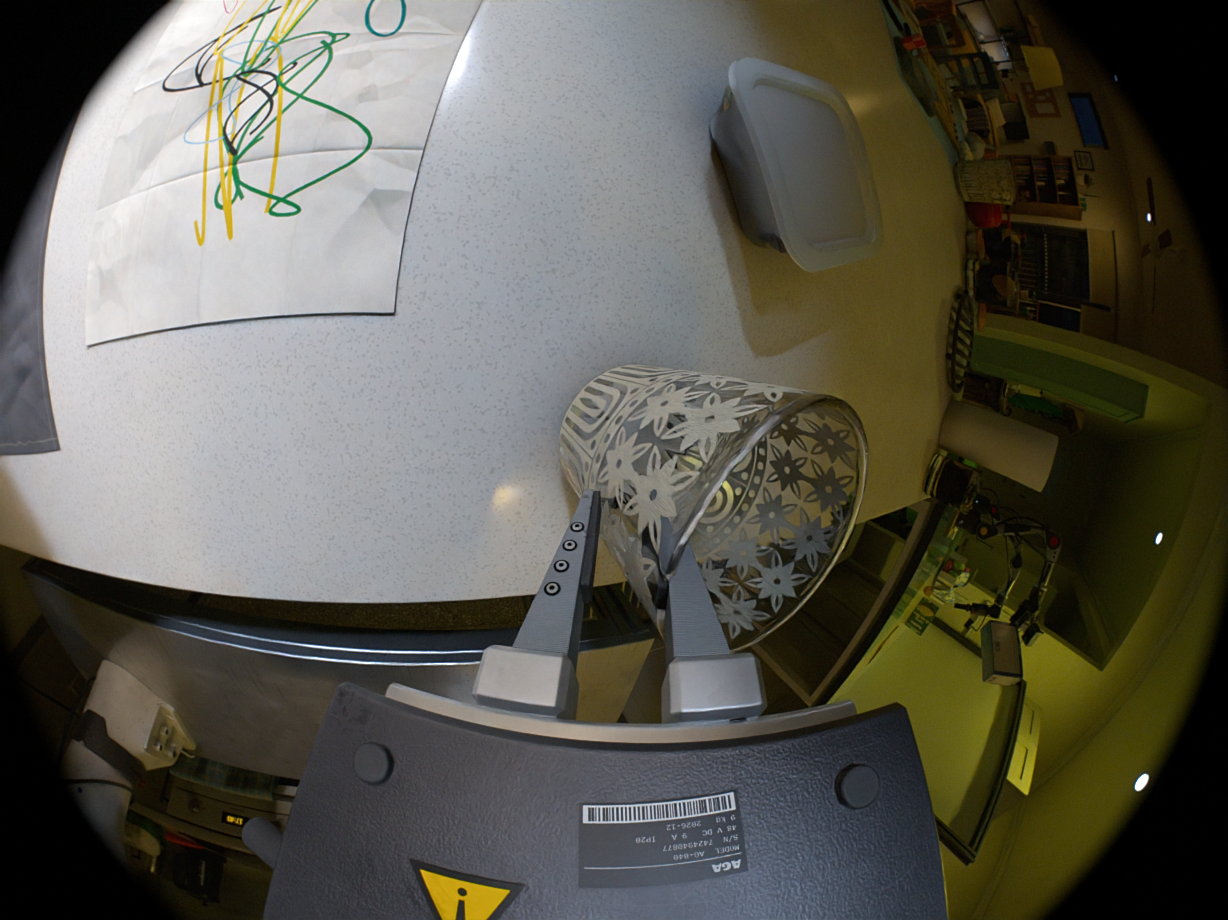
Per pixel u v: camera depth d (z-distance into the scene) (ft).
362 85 0.211
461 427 0.475
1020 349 3.594
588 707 1.348
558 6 0.240
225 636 0.598
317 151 0.234
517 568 0.597
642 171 0.430
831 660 4.481
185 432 0.269
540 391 0.505
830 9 0.318
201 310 0.232
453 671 0.972
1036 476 0.870
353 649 0.857
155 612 0.448
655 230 0.478
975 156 0.845
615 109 0.369
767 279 0.593
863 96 0.496
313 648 0.773
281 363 0.328
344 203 0.288
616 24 0.285
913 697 3.062
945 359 1.189
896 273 0.784
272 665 0.676
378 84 0.222
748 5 0.299
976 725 2.172
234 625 0.661
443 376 0.440
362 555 0.469
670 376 0.369
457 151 0.324
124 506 0.207
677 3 0.278
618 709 1.457
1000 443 1.066
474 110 0.302
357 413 0.403
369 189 0.295
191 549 0.308
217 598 2.405
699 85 0.385
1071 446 6.114
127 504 0.212
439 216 0.355
